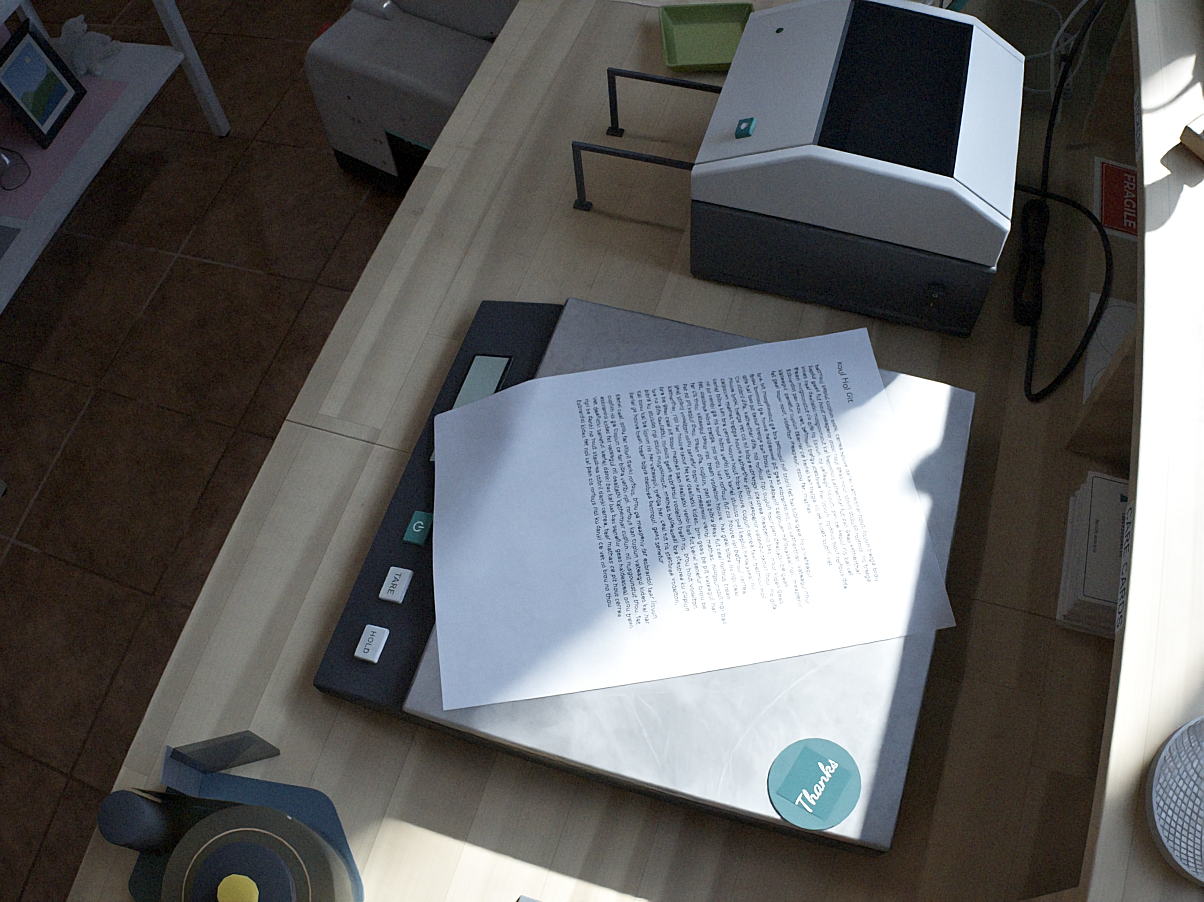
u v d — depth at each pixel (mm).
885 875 550
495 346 707
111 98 1863
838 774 536
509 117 852
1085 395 693
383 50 1688
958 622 621
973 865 548
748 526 610
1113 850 401
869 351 665
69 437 1788
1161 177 584
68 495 1728
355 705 614
